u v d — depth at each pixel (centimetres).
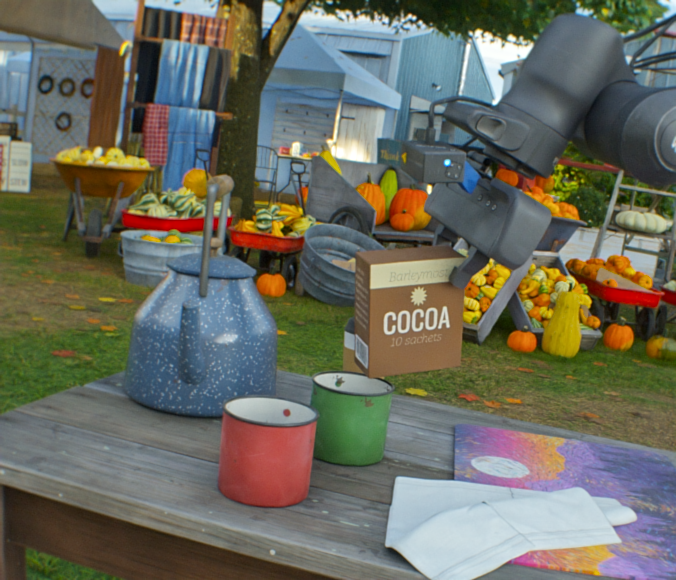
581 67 85.4
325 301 496.4
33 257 519.8
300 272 501.8
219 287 98.0
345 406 88.9
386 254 91.8
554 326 445.6
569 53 85.0
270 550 71.9
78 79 1274.5
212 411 97.7
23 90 1997.4
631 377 432.2
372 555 71.4
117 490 75.2
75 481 75.4
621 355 488.0
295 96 1528.5
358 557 70.6
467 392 353.0
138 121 771.3
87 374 293.8
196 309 88.0
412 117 1989.0
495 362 417.8
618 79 90.4
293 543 71.4
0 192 914.9
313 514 77.5
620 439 322.2
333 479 86.6
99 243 550.1
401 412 113.3
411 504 82.7
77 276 474.6
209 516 73.4
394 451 97.8
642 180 86.9
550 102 86.6
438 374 375.3
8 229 630.8
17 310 373.7
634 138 83.5
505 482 92.5
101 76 1200.9
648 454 110.6
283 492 77.3
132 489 76.0
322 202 673.4
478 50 2511.1
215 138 799.5
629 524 85.9
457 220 93.1
